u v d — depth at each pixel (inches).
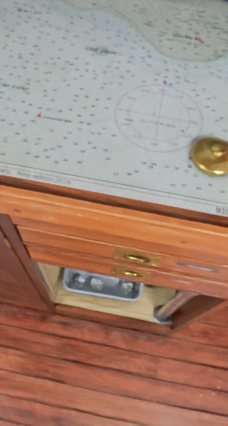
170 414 45.20
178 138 18.75
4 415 44.36
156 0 23.72
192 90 20.27
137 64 20.99
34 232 21.10
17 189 16.21
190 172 17.87
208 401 46.01
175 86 20.35
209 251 17.54
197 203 17.14
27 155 17.92
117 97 19.80
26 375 46.54
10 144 18.17
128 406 45.41
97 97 19.75
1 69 20.41
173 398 46.02
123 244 20.08
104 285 47.19
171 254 20.49
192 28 22.61
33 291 37.78
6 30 21.86
